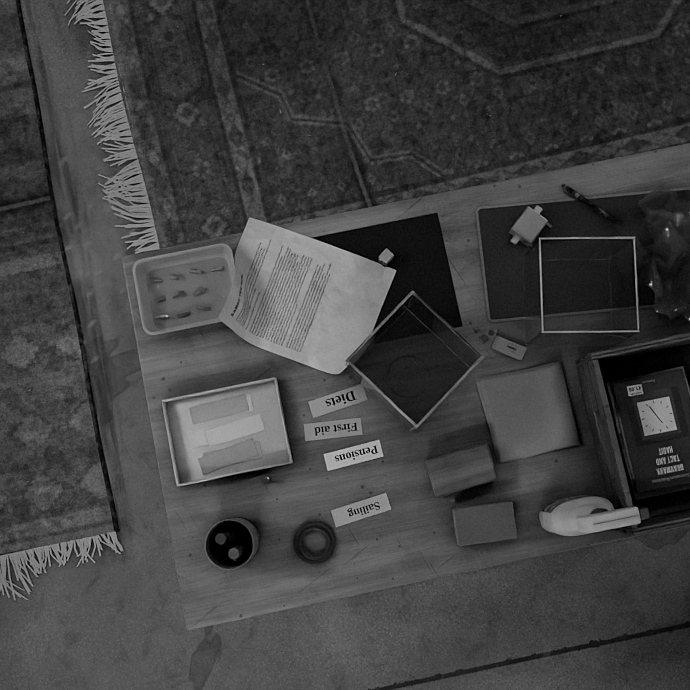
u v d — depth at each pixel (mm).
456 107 2525
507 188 1715
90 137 2518
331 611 2357
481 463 1615
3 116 2522
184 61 2542
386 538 1634
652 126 2518
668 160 1722
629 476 1608
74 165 2508
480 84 2533
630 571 2370
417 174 2501
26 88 2532
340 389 1667
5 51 2545
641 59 2542
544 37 2550
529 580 2367
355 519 1637
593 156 2507
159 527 2385
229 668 2340
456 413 1662
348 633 2350
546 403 1656
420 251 1699
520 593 2363
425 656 2343
